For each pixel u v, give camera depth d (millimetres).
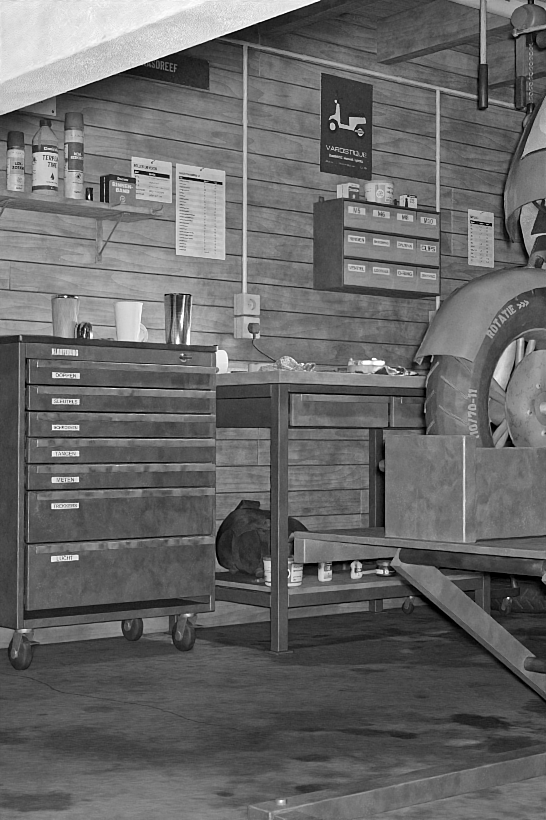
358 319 5472
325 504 5347
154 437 4651
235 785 2712
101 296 4723
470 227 5877
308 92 5326
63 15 518
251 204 5142
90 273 4696
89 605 4105
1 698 3616
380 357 5543
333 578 4759
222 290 5049
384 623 5120
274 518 4406
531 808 2548
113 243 4755
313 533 2454
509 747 3055
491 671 4061
